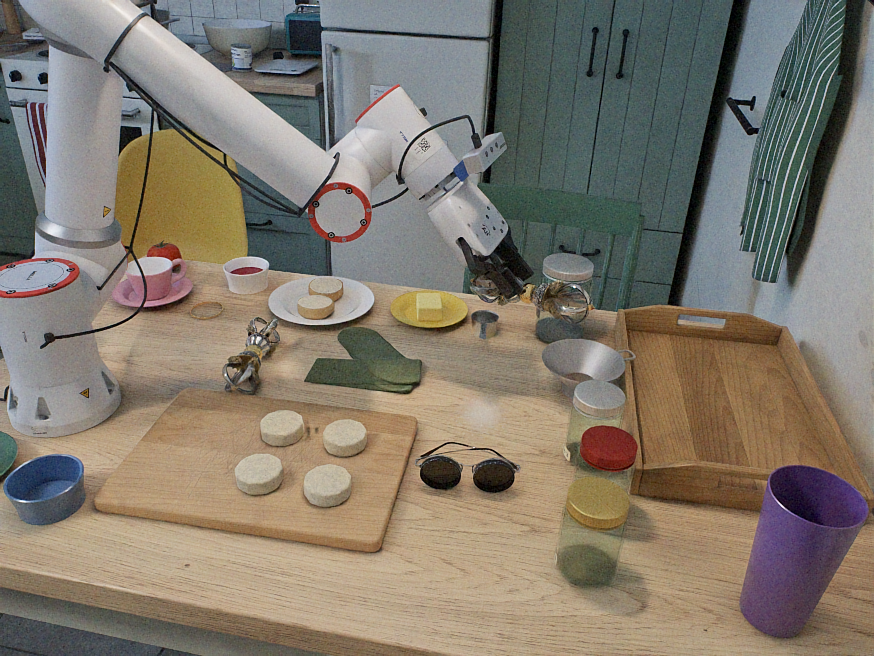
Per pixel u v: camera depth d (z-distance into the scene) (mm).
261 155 868
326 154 910
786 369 1204
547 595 798
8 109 2720
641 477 928
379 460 958
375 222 2622
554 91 2372
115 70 803
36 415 998
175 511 865
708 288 2225
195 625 791
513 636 751
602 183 2488
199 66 830
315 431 1006
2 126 2761
